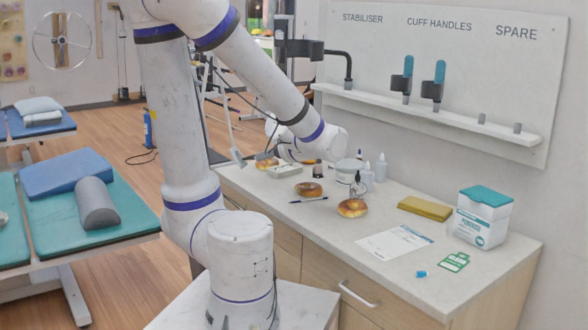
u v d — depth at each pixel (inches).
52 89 246.41
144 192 146.19
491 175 53.21
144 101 285.43
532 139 44.66
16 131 135.16
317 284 53.18
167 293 94.19
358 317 47.85
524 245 47.85
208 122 238.69
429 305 37.85
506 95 48.95
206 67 156.40
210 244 39.46
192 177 42.09
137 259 106.54
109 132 215.01
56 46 239.87
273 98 40.70
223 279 39.53
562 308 47.35
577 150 43.66
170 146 40.38
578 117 42.97
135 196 90.49
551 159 46.37
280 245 58.54
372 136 68.99
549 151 46.42
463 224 48.64
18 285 84.16
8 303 84.40
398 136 64.68
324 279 51.82
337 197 59.91
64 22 238.59
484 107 51.64
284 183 64.08
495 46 48.85
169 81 37.80
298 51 63.08
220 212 43.25
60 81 248.11
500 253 46.20
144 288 95.28
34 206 82.78
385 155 67.46
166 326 42.42
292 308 46.40
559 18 41.89
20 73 227.41
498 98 49.87
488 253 46.22
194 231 42.28
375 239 48.96
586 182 43.33
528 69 46.08
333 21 70.26
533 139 44.68
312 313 45.68
